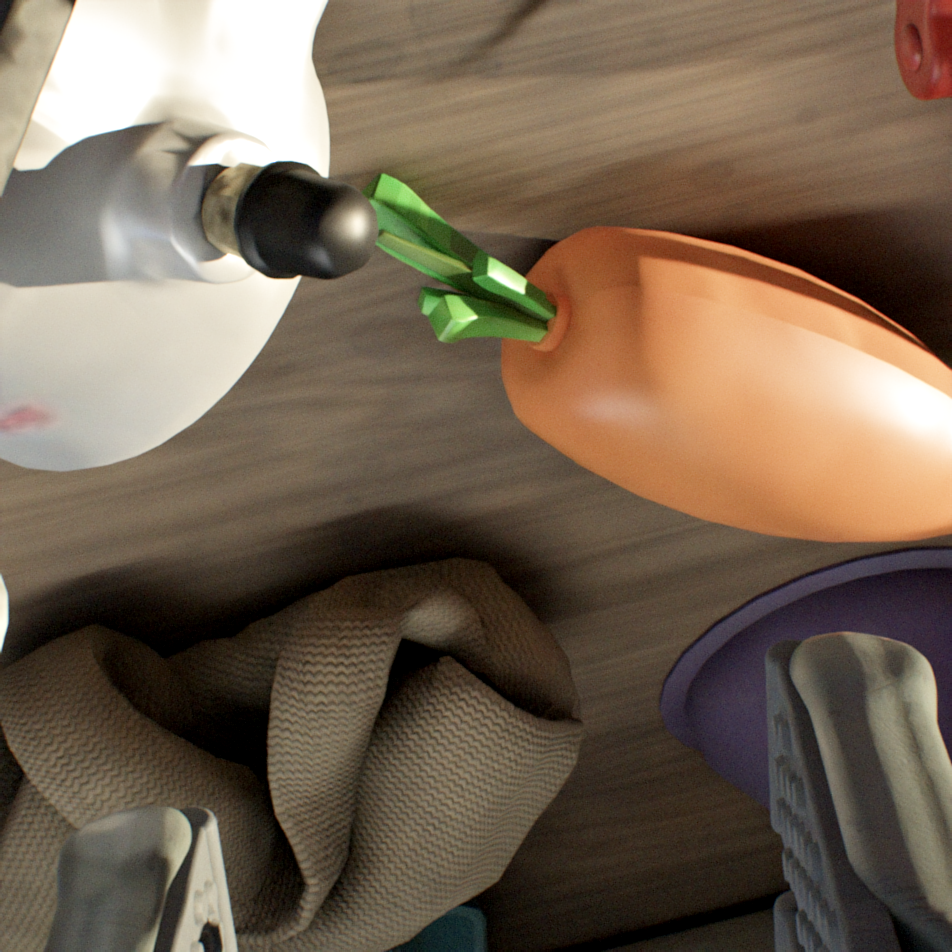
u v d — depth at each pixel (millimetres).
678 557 455
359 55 324
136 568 415
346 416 392
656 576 459
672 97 346
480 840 423
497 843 434
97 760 397
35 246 218
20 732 403
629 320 343
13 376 230
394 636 407
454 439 405
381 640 407
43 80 186
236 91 233
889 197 378
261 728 438
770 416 353
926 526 384
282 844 423
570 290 352
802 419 355
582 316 346
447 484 416
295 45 240
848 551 468
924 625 471
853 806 176
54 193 217
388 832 416
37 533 400
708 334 347
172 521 406
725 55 341
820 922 172
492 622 426
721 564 461
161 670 428
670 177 361
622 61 337
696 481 357
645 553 451
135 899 195
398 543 428
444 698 412
